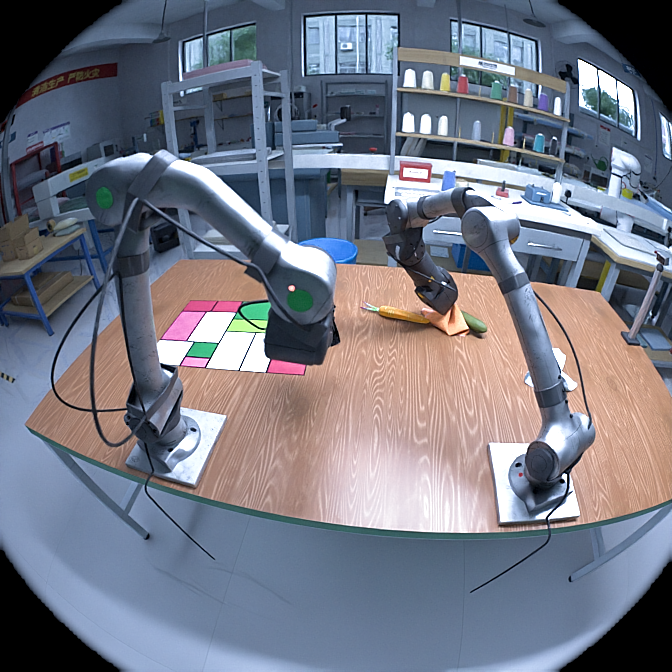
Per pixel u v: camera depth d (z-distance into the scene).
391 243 0.677
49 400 0.623
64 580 0.721
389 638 0.756
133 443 0.557
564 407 0.403
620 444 0.520
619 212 1.600
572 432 0.391
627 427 0.551
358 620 0.814
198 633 0.728
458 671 0.613
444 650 0.695
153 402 0.455
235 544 1.024
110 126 5.396
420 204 0.572
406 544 1.032
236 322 0.881
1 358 1.791
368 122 5.387
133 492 0.944
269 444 0.575
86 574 0.793
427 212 0.565
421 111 4.772
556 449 0.378
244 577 0.925
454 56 1.218
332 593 0.894
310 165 1.753
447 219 1.288
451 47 4.294
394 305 0.944
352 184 2.024
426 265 0.710
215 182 0.280
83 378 0.694
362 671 0.658
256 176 2.111
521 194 1.501
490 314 0.909
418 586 0.902
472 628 0.747
